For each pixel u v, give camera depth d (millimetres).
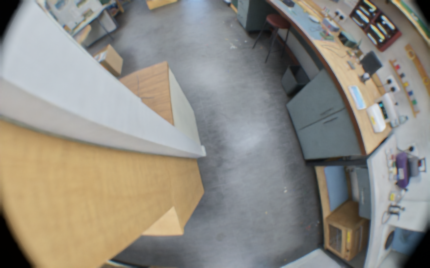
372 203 373
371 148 451
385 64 420
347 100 552
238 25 1917
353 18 464
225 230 1101
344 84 572
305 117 1071
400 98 357
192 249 1033
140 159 369
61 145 115
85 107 116
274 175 1247
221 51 1720
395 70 338
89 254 78
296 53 1590
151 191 370
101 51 1415
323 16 792
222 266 954
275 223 1093
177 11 2188
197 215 1157
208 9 2140
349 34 619
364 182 481
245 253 1001
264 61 1653
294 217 1094
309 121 1023
